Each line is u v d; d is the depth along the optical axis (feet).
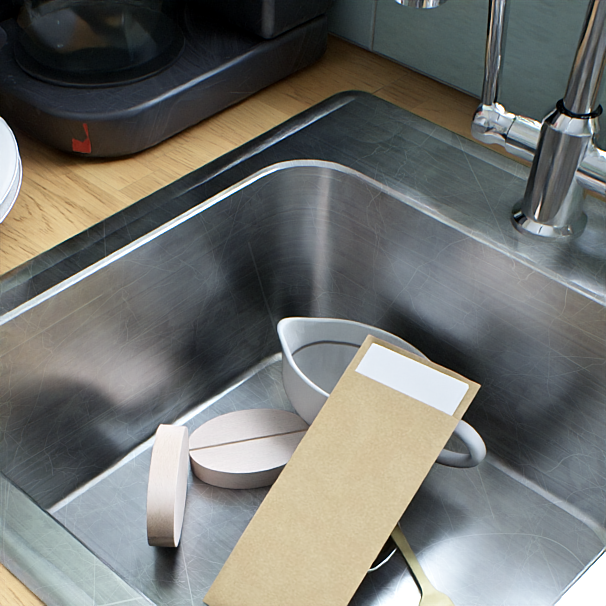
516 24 2.340
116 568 2.317
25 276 2.084
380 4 2.582
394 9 2.561
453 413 2.230
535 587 2.281
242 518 2.410
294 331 2.506
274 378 2.718
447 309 2.359
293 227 2.492
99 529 2.390
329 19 2.734
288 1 2.421
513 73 2.424
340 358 2.585
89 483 2.476
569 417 2.274
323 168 2.368
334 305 2.638
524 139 2.080
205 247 2.331
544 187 2.083
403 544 2.343
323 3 2.515
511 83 2.444
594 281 2.074
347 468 2.242
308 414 2.417
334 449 2.262
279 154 2.379
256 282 2.545
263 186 2.364
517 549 2.350
